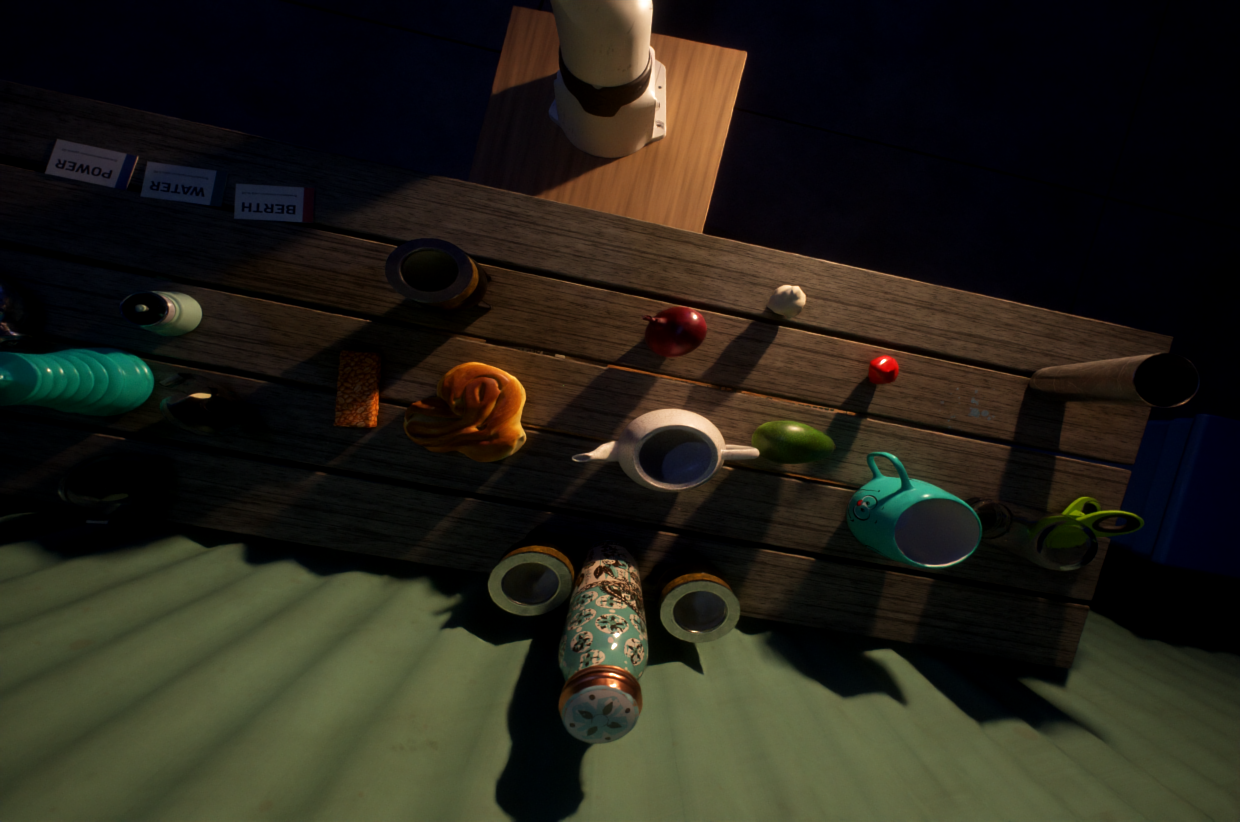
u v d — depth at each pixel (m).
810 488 0.558
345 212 0.521
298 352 0.517
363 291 0.522
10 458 0.497
